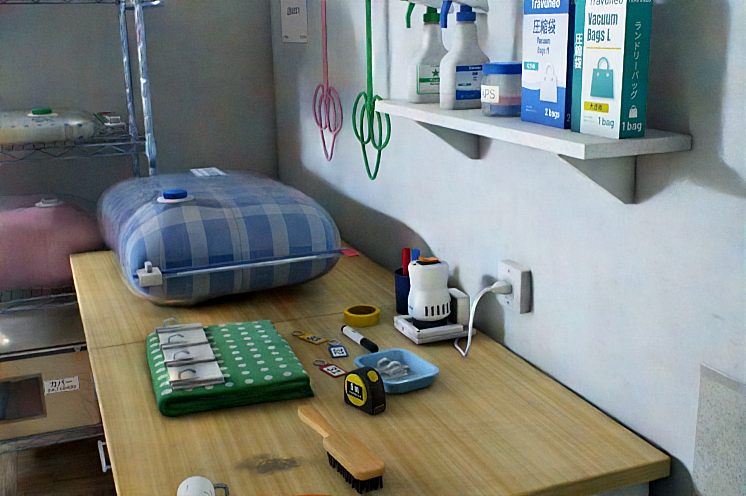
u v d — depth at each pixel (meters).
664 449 1.274
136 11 2.349
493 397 1.448
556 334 1.514
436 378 1.529
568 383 1.496
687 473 1.232
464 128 1.385
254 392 1.429
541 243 1.527
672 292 1.218
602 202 1.347
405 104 1.647
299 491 1.171
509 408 1.406
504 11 1.556
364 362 1.559
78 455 2.823
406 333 1.718
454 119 1.414
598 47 1.131
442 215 1.895
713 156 1.115
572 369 1.479
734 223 1.094
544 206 1.504
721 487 1.168
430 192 1.940
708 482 1.191
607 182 1.248
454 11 1.736
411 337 1.696
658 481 1.296
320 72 2.576
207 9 2.937
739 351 1.111
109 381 1.546
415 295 1.700
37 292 2.951
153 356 1.559
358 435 1.325
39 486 2.639
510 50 1.552
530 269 1.572
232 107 3.046
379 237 2.271
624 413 1.355
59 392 2.528
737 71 1.062
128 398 1.474
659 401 1.272
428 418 1.376
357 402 1.404
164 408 1.390
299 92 2.801
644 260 1.267
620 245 1.316
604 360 1.389
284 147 3.047
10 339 2.546
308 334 1.751
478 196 1.728
